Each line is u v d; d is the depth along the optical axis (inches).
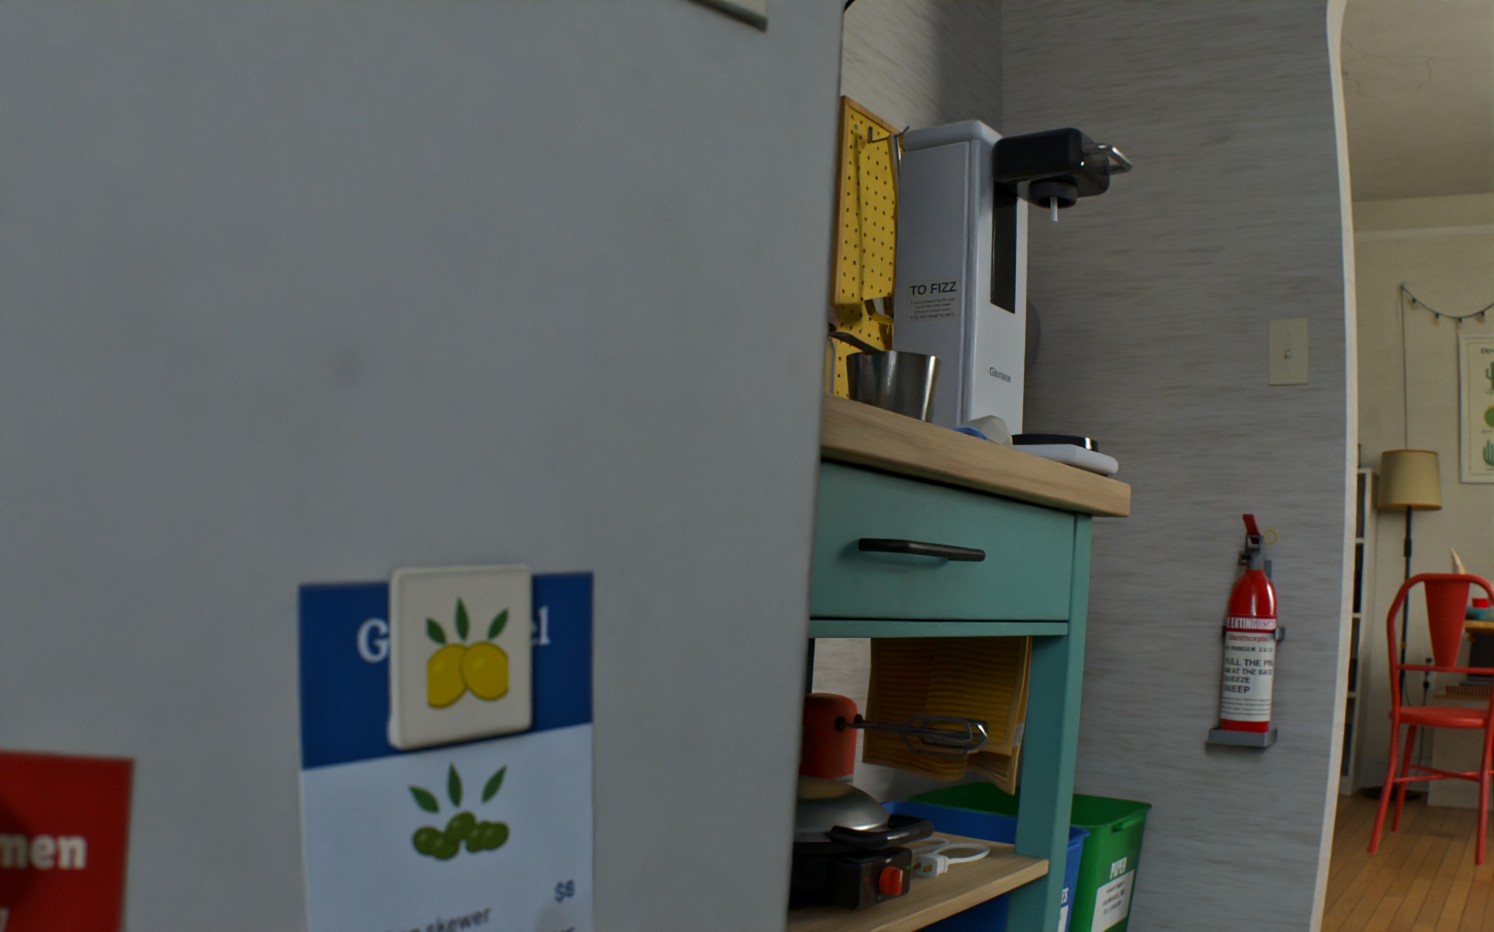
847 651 70.62
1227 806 72.09
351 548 10.61
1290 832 69.22
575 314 12.87
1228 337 75.91
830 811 40.68
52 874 8.15
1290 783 69.73
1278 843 69.59
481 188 11.81
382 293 10.88
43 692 8.23
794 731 16.07
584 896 12.86
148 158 8.93
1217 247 76.94
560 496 12.70
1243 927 70.06
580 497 12.94
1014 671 55.84
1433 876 115.43
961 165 53.92
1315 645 69.99
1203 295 77.29
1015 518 46.29
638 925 13.58
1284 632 71.23
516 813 12.11
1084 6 84.79
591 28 13.00
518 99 12.17
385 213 10.88
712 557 14.70
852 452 34.67
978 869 47.64
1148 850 74.96
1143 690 76.84
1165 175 79.75
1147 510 78.26
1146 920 74.24
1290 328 73.08
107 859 8.54
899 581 39.21
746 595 15.23
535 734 12.35
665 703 14.00
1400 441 183.82
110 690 8.69
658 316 13.93
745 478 15.22
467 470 11.70
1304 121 73.61
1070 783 51.25
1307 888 67.90
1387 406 185.82
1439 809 156.97
